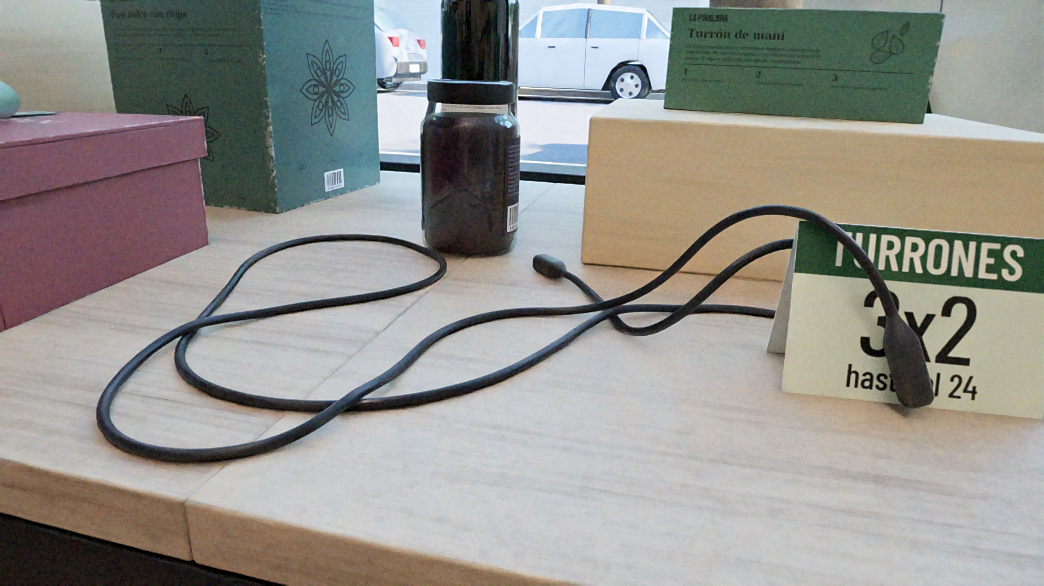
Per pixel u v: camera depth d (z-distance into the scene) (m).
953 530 0.199
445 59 0.601
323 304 0.360
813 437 0.249
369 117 0.689
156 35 0.558
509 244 0.475
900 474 0.227
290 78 0.563
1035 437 0.252
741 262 0.288
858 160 0.397
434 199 0.452
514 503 0.207
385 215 0.579
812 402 0.275
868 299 0.276
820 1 2.976
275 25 0.536
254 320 0.342
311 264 0.437
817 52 0.470
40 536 0.229
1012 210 0.387
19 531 0.232
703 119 0.425
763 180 0.413
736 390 0.284
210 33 0.539
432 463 0.226
